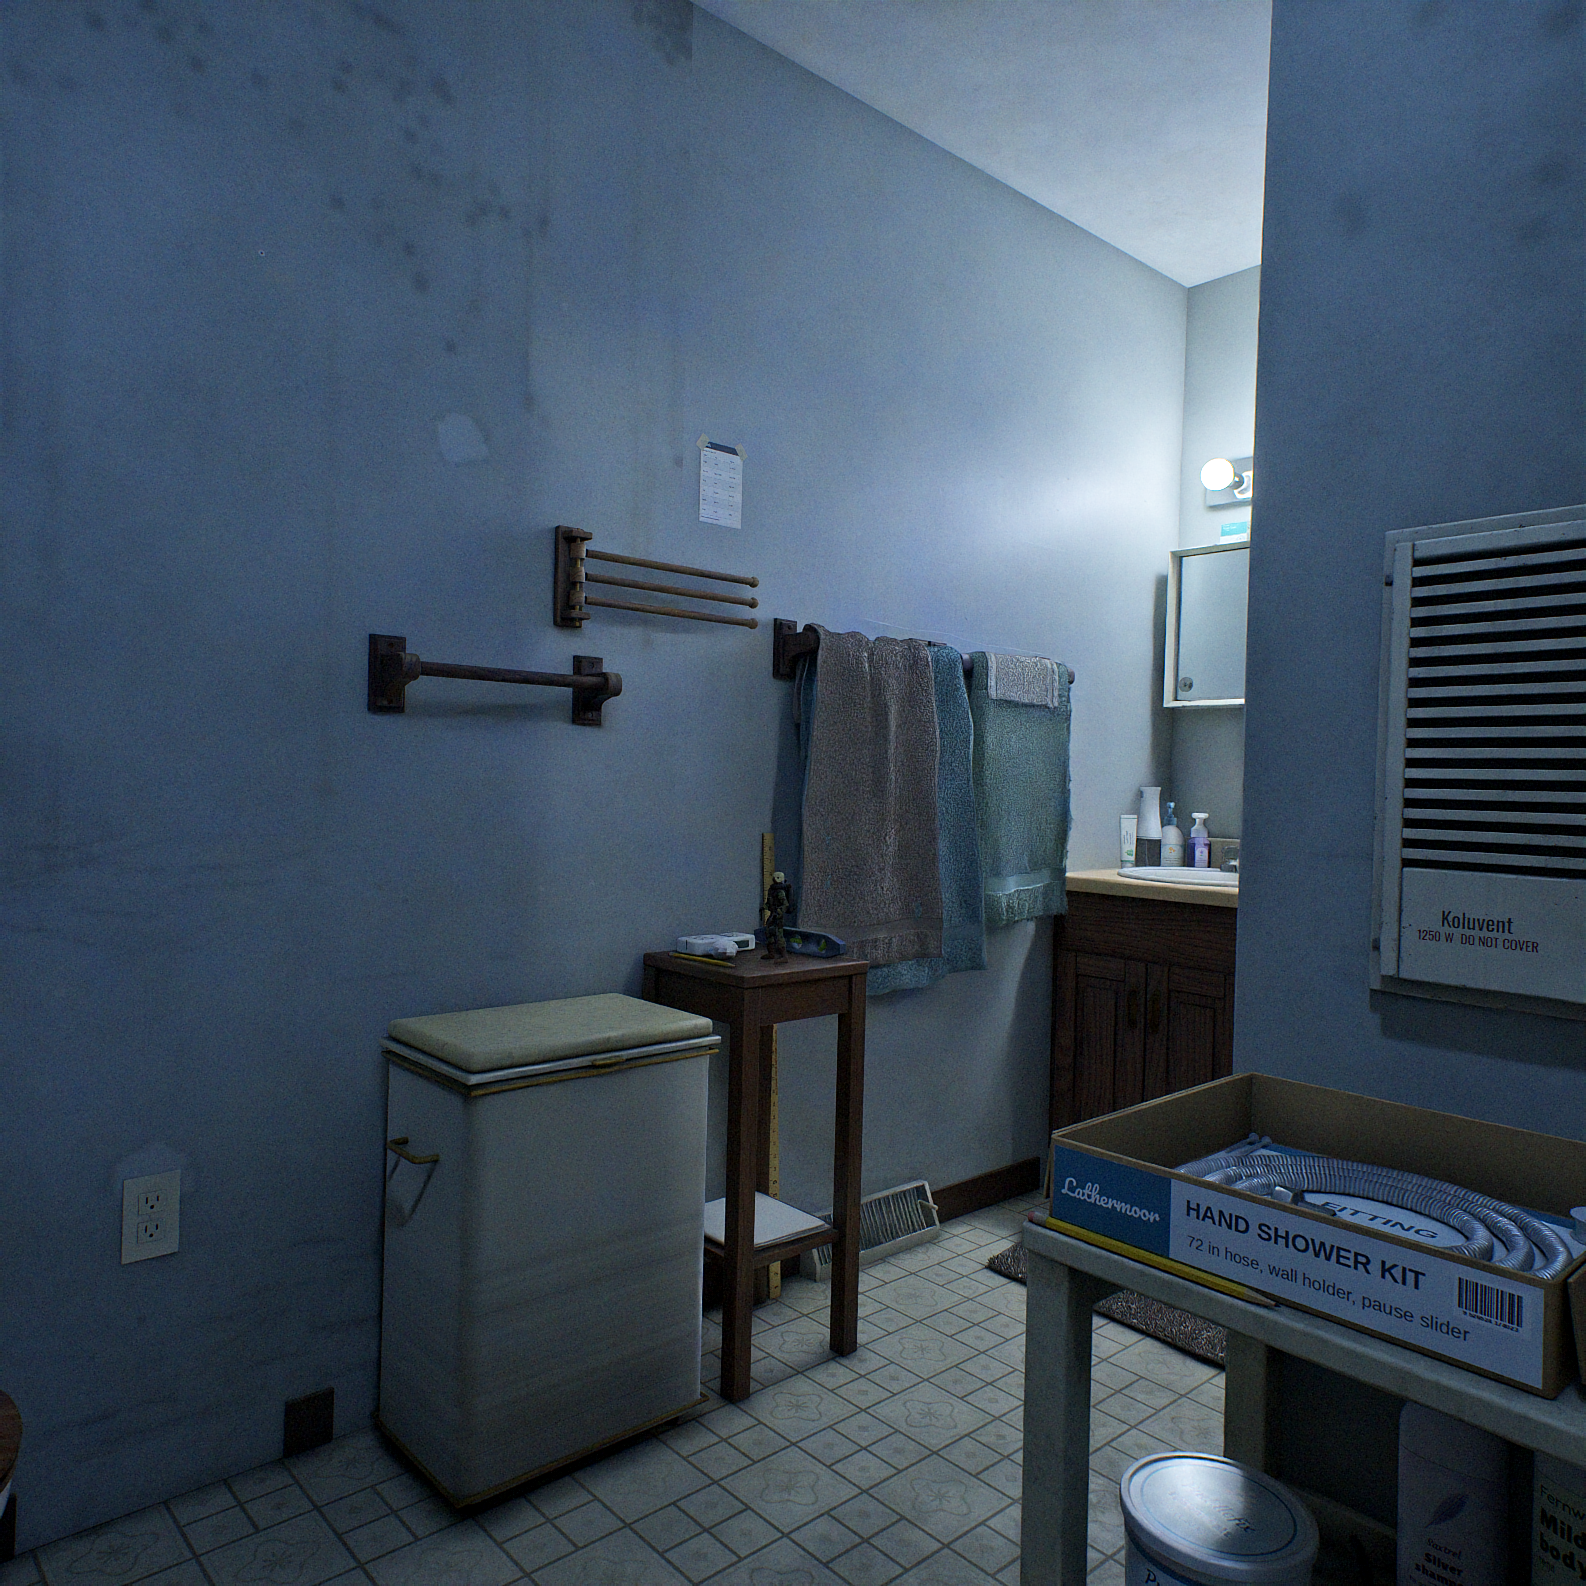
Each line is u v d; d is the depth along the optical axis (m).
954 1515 1.652
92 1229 1.578
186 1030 1.646
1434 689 0.927
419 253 1.838
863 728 2.334
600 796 2.085
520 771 1.978
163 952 1.624
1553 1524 0.796
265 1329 1.730
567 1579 1.503
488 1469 1.610
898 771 2.454
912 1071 2.660
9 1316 1.520
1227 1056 2.628
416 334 1.838
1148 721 3.274
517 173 1.946
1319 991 1.021
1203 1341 2.163
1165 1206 0.751
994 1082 2.860
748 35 2.260
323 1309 1.786
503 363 1.938
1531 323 0.909
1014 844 2.714
